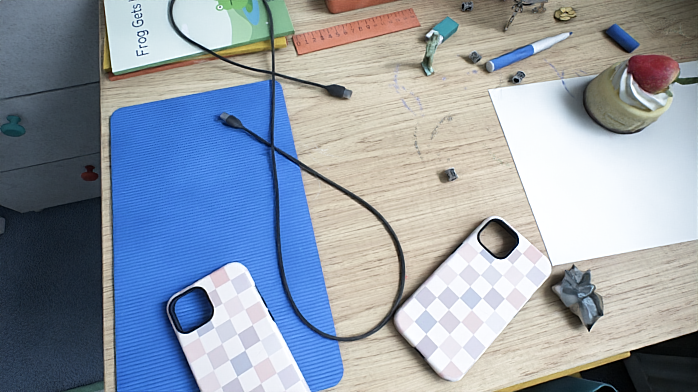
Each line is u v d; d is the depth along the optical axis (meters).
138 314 0.337
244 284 0.337
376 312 0.345
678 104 0.435
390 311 0.346
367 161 0.401
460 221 0.379
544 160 0.405
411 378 0.326
